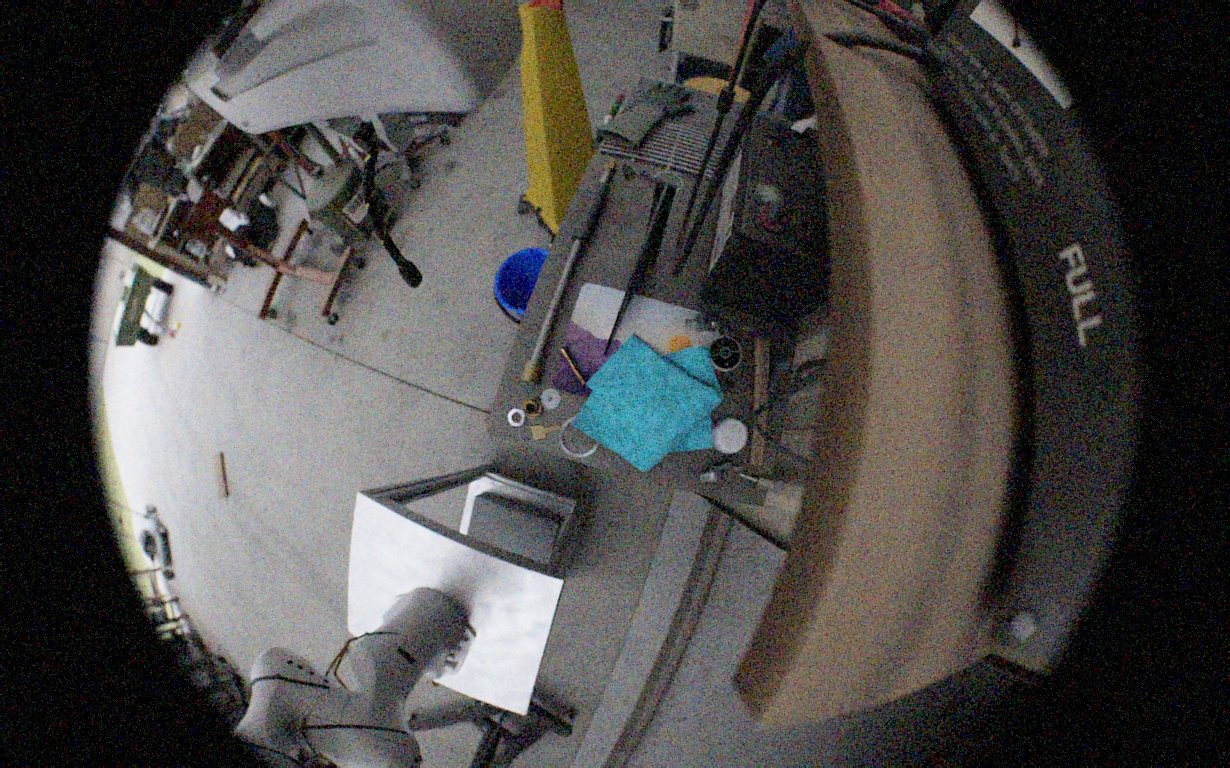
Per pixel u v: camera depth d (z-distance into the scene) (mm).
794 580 51
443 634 396
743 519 660
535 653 459
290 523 1139
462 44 54
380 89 67
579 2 2156
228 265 1437
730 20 891
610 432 473
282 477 1187
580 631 1147
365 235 1336
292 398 1279
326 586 1088
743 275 411
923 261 54
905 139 65
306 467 1214
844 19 95
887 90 73
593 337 501
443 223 1490
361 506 496
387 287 1414
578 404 483
